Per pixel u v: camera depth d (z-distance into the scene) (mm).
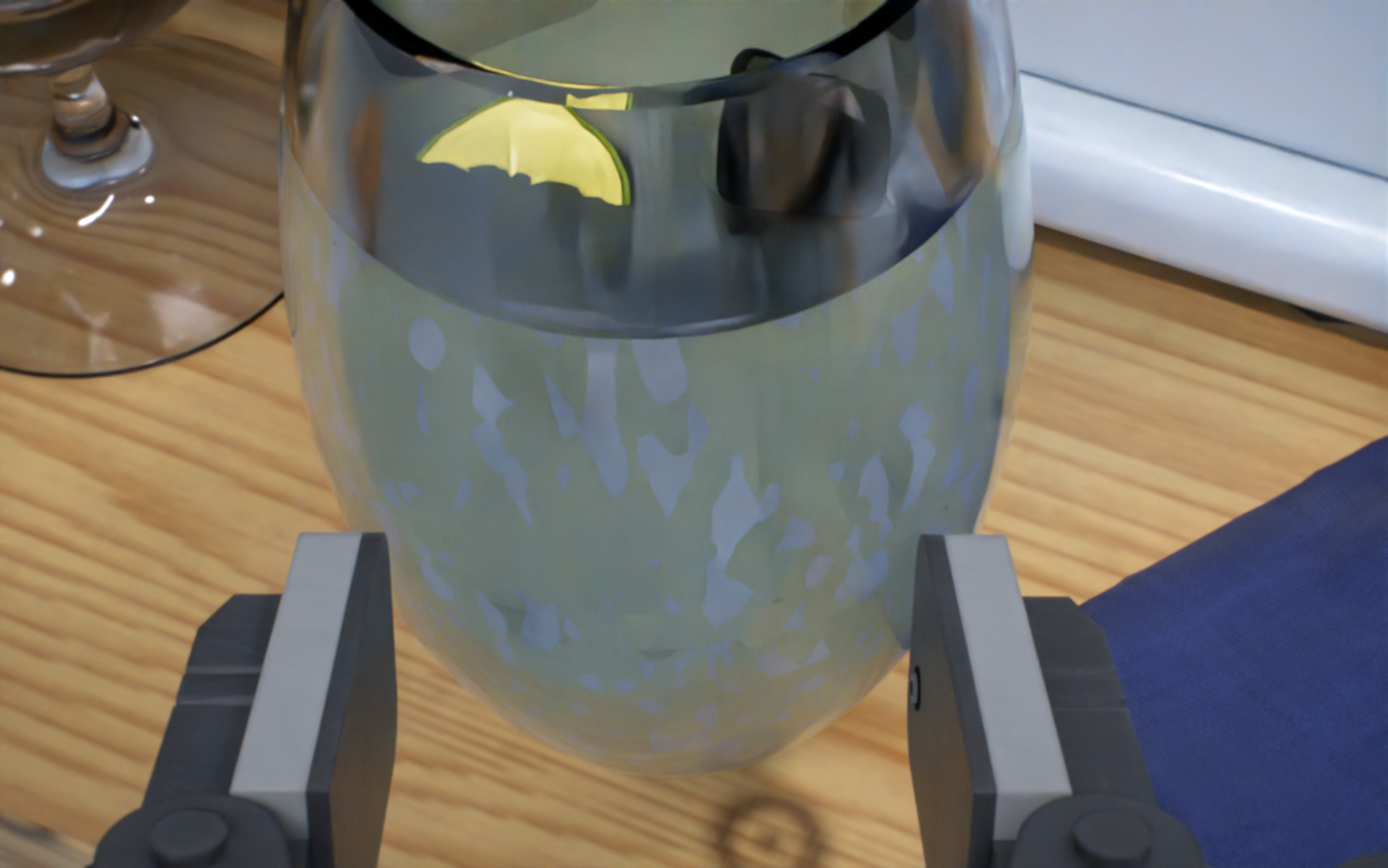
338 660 169
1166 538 335
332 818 157
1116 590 324
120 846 148
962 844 162
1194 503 339
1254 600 320
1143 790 163
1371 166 331
